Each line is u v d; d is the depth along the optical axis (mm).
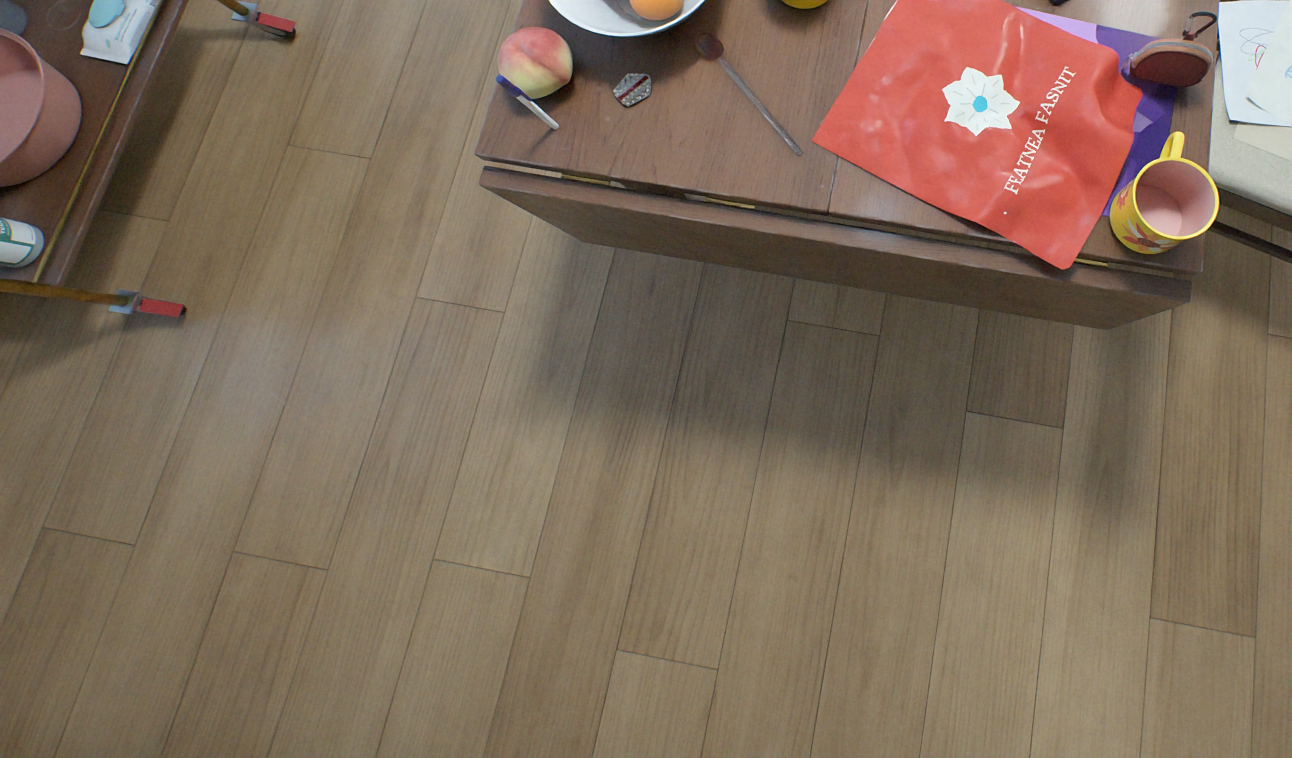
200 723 1481
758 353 1644
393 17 1862
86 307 1692
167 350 1665
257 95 1815
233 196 1752
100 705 1491
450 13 1862
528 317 1671
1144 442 1585
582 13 954
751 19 1008
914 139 952
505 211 1733
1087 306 1086
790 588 1525
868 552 1540
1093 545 1537
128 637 1521
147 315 1685
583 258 1703
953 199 929
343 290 1693
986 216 914
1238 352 1629
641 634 1508
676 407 1618
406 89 1813
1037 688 1474
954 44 986
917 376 1626
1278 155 1239
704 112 975
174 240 1728
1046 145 950
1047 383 1618
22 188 1502
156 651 1514
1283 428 1588
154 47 1575
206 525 1572
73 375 1654
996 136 947
